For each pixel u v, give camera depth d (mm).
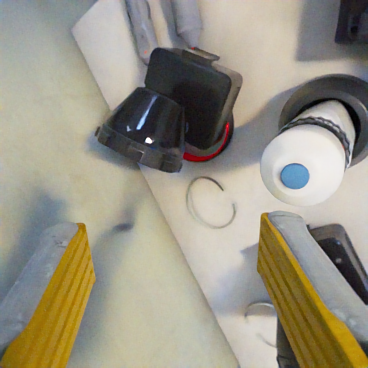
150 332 329
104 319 293
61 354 84
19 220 264
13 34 321
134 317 320
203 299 412
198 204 375
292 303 85
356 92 234
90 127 360
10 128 285
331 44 268
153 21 333
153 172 391
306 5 267
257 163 328
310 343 76
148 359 316
